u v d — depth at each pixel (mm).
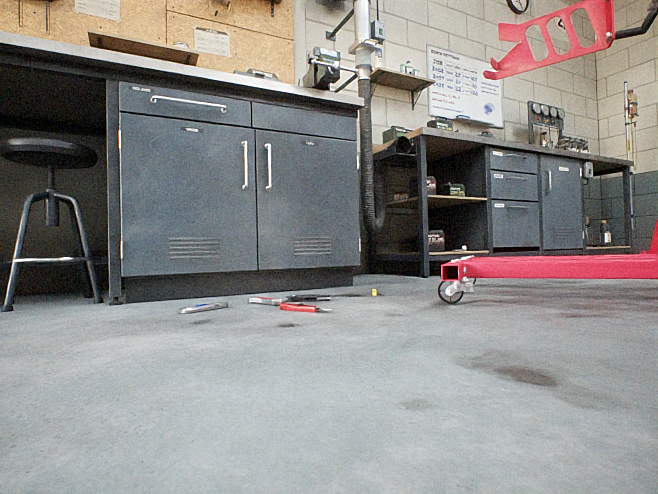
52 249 1973
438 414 405
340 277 1852
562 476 290
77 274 2020
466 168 2729
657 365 545
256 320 998
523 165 2735
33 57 1288
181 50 2113
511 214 2662
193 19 2291
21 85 1506
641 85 3949
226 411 427
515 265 1105
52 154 1383
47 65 1306
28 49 1248
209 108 1530
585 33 4257
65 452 345
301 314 1076
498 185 2609
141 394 486
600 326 815
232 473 306
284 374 552
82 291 1969
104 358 662
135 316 1113
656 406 409
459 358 608
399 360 606
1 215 1881
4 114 1803
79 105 1724
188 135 1491
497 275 1125
